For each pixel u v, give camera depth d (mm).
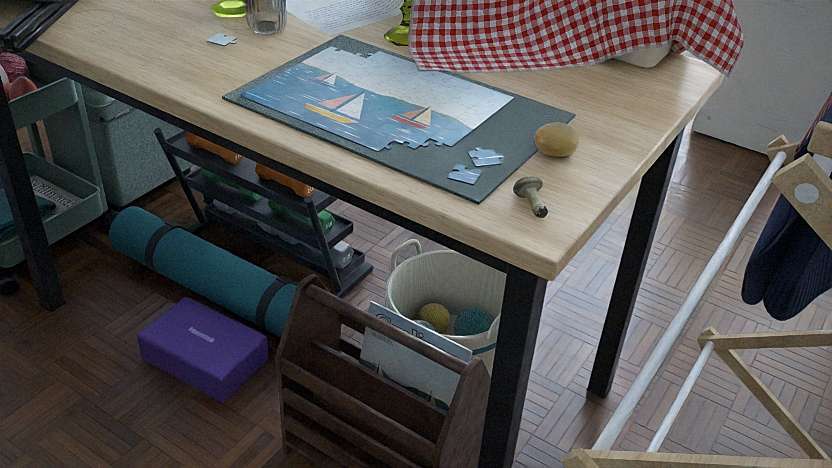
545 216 947
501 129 1105
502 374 1081
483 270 1781
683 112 1176
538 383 1747
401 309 1816
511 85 1219
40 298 1846
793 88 2372
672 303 1968
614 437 717
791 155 1106
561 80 1239
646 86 1235
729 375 1790
